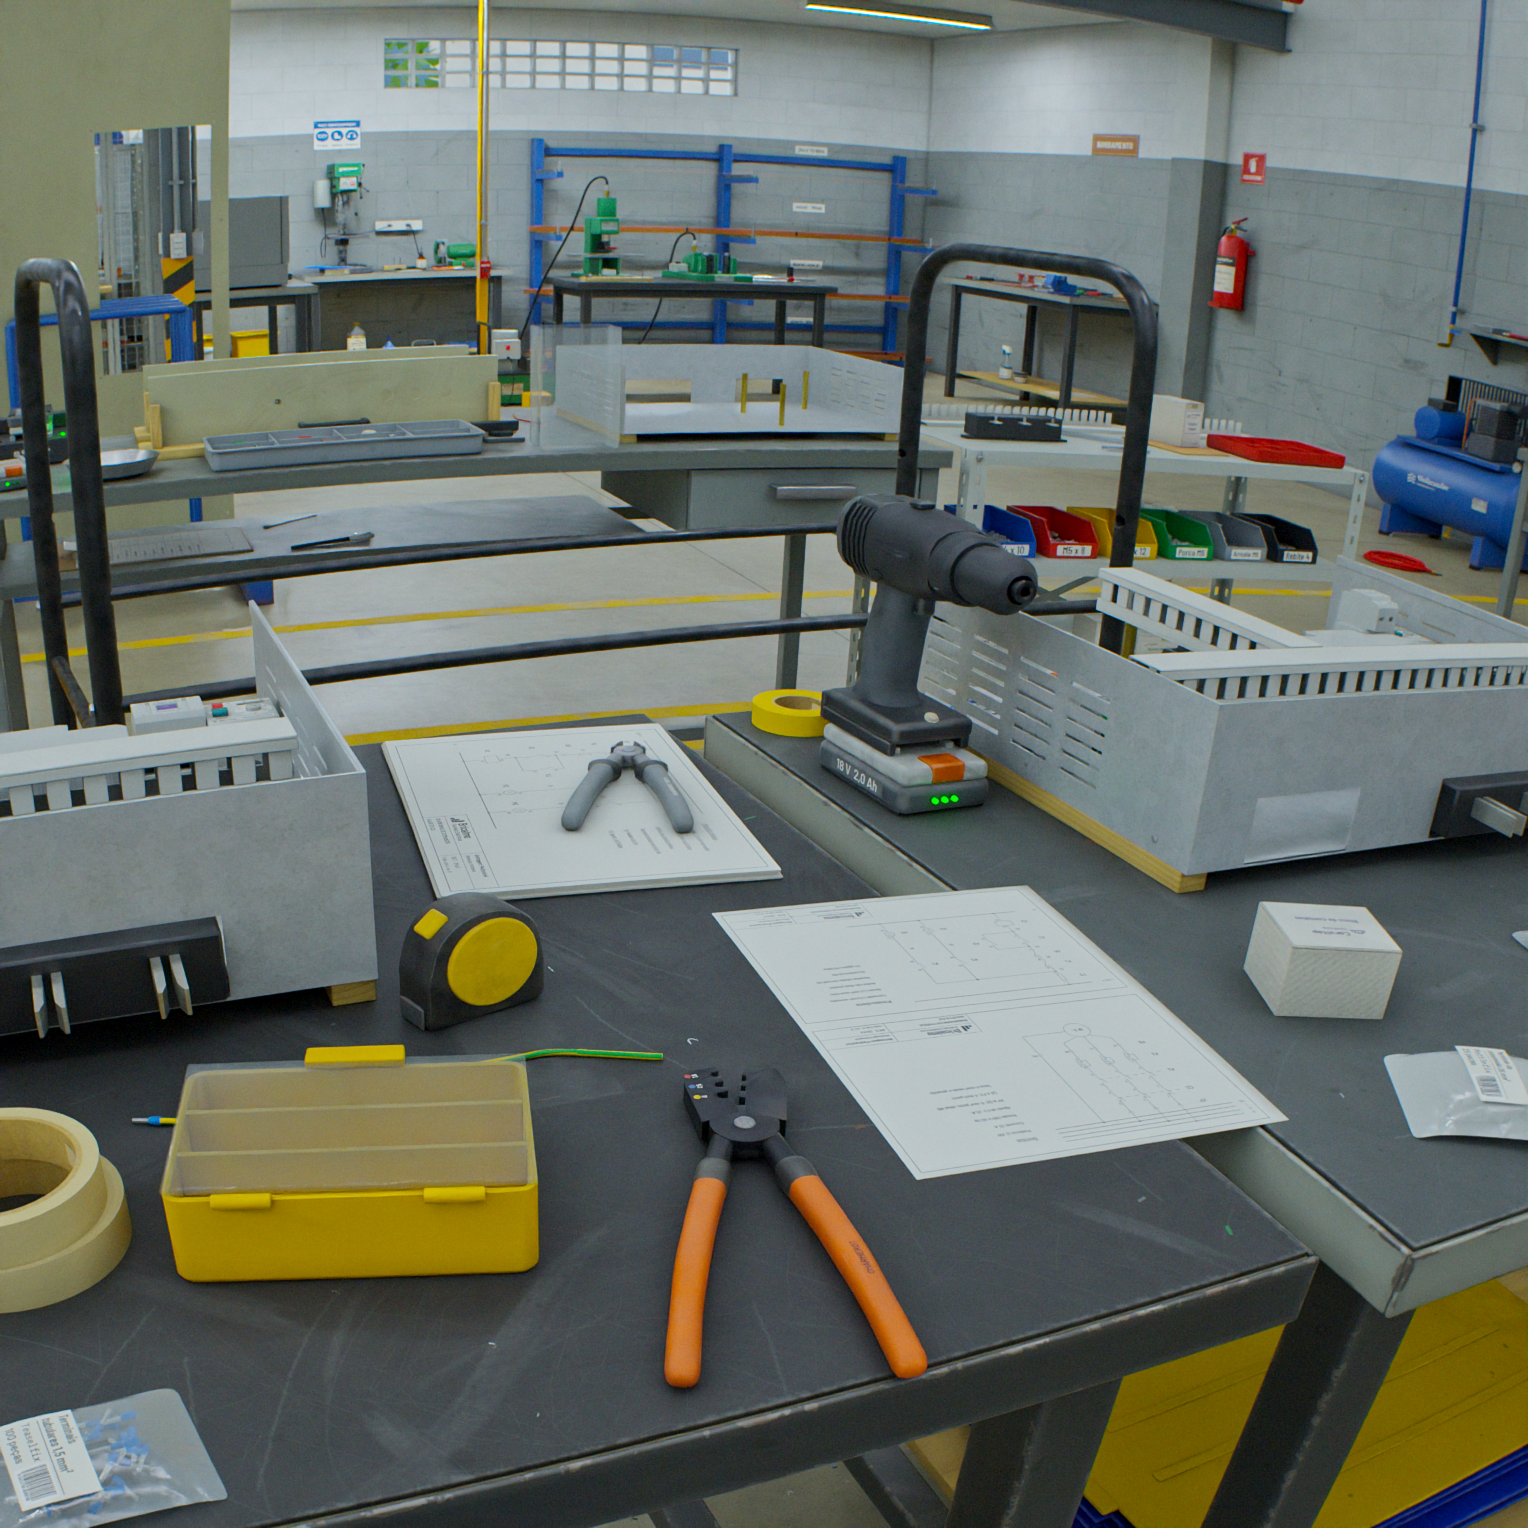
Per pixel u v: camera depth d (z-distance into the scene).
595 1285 0.684
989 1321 0.666
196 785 0.866
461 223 9.638
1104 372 8.984
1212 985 0.929
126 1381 0.623
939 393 9.745
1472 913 1.036
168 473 2.356
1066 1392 0.686
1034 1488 0.818
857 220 10.319
